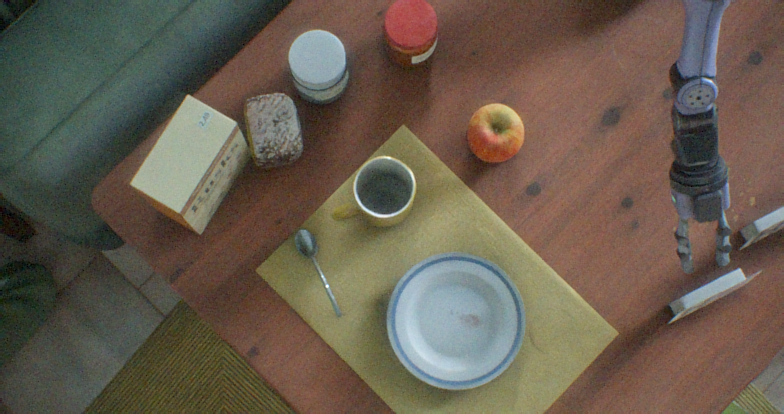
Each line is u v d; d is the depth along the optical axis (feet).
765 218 5.174
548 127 5.454
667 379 5.260
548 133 5.449
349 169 5.413
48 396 7.659
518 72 5.498
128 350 7.713
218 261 5.336
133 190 5.389
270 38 5.518
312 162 5.418
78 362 7.698
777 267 5.350
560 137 5.446
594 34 5.533
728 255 5.101
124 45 5.374
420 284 5.270
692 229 5.377
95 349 7.713
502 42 5.523
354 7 5.547
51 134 5.332
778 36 5.537
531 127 5.454
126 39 5.373
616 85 5.491
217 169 4.994
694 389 5.253
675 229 5.376
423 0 5.555
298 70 5.132
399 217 5.156
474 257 5.286
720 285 5.128
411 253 5.340
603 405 5.238
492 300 5.281
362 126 5.449
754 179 5.419
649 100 5.480
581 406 5.237
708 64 4.518
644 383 5.256
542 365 5.257
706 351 5.282
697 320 5.306
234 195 5.389
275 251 5.342
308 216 5.375
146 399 6.190
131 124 5.862
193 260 5.336
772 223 5.170
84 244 7.244
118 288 7.782
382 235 5.353
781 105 5.480
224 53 6.087
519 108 5.469
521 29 5.534
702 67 4.518
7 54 5.352
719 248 5.074
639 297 5.322
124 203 5.379
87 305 7.761
